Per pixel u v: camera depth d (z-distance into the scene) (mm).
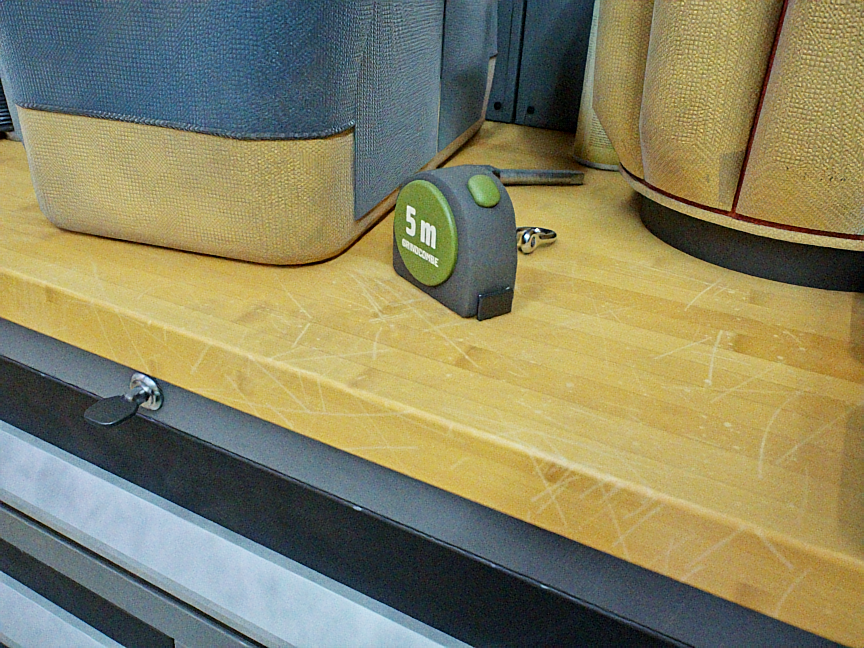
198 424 380
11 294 396
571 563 294
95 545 428
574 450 268
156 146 383
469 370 316
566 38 717
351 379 305
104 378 406
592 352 335
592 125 615
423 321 356
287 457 355
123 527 423
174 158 382
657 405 297
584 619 303
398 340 338
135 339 357
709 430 283
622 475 256
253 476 376
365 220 439
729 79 364
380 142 421
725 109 372
